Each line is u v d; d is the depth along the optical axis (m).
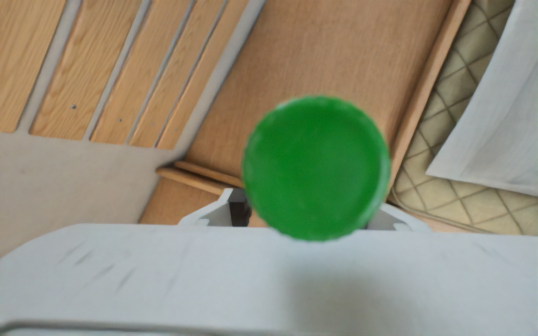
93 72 0.241
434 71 0.359
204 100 0.447
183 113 0.401
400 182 0.401
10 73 0.191
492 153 0.319
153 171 0.426
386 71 0.403
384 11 0.401
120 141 0.316
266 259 0.070
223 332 0.053
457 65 0.375
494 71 0.335
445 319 0.052
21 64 0.193
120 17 0.236
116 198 0.379
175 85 0.349
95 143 0.293
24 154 0.235
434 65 0.359
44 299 0.061
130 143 0.334
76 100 0.241
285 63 0.439
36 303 0.061
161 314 0.056
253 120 0.455
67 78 0.224
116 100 0.278
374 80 0.408
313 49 0.427
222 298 0.059
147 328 0.054
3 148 0.219
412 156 0.396
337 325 0.051
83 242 0.080
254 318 0.054
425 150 0.388
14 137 0.221
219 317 0.054
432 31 0.388
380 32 0.404
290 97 0.439
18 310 0.059
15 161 0.232
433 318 0.052
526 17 0.322
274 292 0.060
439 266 0.065
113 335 0.054
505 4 0.359
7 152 0.223
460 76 0.373
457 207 0.380
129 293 0.061
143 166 0.395
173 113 0.381
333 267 0.066
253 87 0.453
